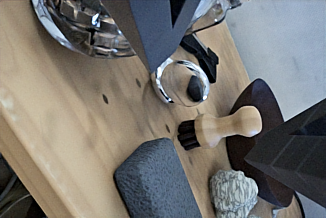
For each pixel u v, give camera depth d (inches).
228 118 16.92
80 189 11.73
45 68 11.65
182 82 15.63
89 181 12.14
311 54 27.41
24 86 10.81
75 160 11.84
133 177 12.62
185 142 17.50
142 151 13.75
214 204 18.86
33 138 10.66
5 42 10.57
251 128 16.28
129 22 3.46
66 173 11.40
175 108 17.99
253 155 4.45
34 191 11.32
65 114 11.93
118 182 12.93
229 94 24.40
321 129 3.79
